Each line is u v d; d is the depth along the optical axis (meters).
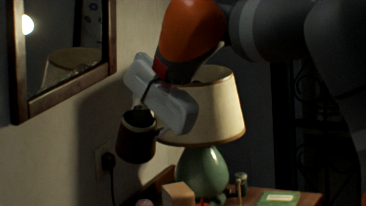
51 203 2.304
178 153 2.941
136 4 2.642
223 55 3.928
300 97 3.785
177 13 1.992
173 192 2.495
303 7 1.851
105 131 2.523
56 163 2.314
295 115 3.814
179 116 2.102
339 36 1.686
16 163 2.162
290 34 1.845
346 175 3.990
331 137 3.780
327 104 3.782
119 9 2.556
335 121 3.801
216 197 2.649
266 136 3.864
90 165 2.462
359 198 3.696
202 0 1.989
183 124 2.095
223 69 2.644
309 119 3.893
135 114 2.200
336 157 3.987
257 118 3.859
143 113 2.199
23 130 2.181
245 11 1.883
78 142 2.402
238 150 4.019
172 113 2.115
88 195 2.461
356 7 1.710
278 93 3.720
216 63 3.951
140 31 2.672
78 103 2.392
